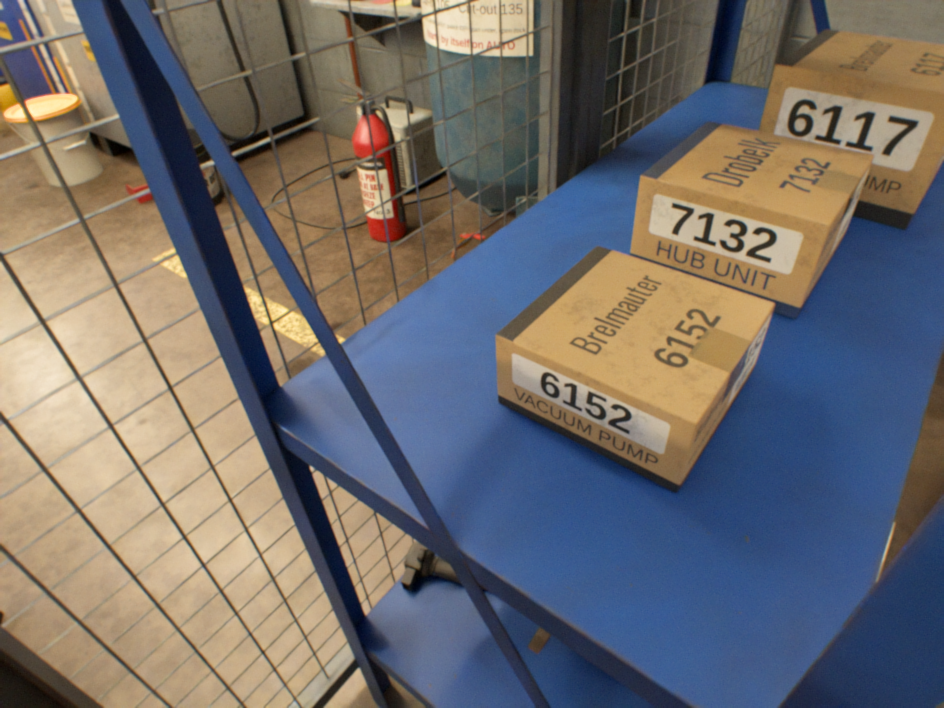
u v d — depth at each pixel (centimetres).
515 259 64.6
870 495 40.3
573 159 81.8
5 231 219.2
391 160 182.2
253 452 132.8
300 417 48.4
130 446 135.7
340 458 45.0
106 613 105.7
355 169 240.3
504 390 47.1
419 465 44.2
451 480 43.0
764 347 52.1
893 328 53.2
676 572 36.9
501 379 46.5
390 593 81.2
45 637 102.8
